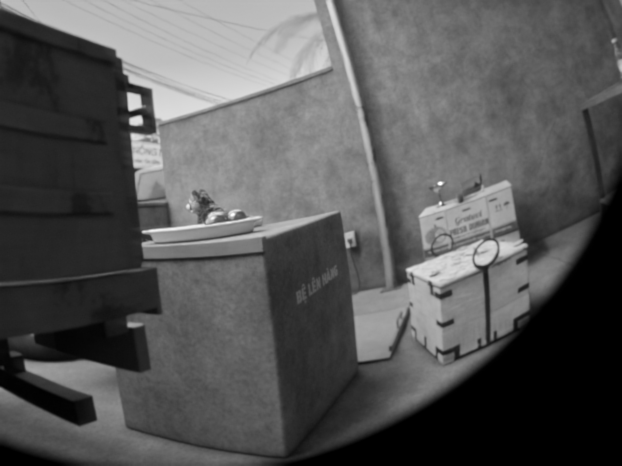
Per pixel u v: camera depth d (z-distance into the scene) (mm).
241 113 3558
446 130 2444
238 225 1208
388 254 2267
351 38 3163
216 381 824
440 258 1345
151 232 1272
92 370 1502
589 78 1800
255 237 958
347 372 1001
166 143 3932
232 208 3274
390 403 727
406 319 1476
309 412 744
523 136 2041
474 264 991
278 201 3057
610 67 1692
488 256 1060
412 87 2720
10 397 1059
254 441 657
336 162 2891
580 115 1776
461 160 2293
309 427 707
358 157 2798
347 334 1110
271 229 1206
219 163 3512
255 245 948
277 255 970
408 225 2356
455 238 1722
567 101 1881
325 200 2827
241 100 3592
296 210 2936
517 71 2219
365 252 2466
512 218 1537
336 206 2755
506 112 2186
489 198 1684
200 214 1593
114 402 1111
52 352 1627
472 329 872
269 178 3181
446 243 1745
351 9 3241
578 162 1672
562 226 1575
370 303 1980
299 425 685
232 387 790
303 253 1084
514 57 2263
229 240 999
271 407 699
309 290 1025
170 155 3856
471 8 2591
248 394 755
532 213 1782
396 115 2729
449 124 2445
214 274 985
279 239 1010
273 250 965
